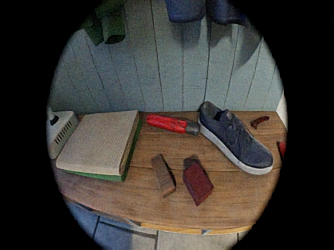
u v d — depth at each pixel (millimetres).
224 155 367
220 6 209
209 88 459
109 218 604
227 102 486
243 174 314
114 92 528
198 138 429
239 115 485
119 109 589
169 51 394
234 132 319
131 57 420
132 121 432
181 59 405
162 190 289
